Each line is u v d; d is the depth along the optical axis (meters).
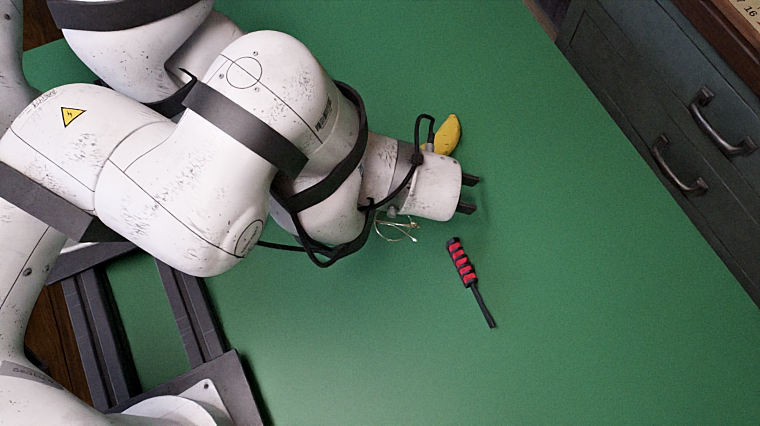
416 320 0.701
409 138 0.806
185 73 0.498
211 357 0.643
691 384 0.670
